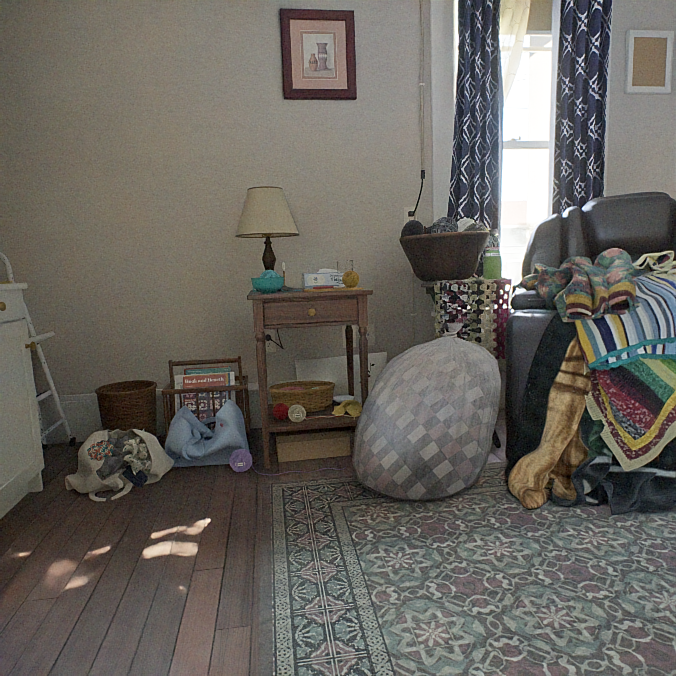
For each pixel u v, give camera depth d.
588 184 2.621
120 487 1.928
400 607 1.228
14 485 1.743
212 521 1.694
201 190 2.490
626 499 1.716
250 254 2.562
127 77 2.379
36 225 2.409
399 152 2.597
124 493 1.930
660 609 1.188
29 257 2.423
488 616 1.186
